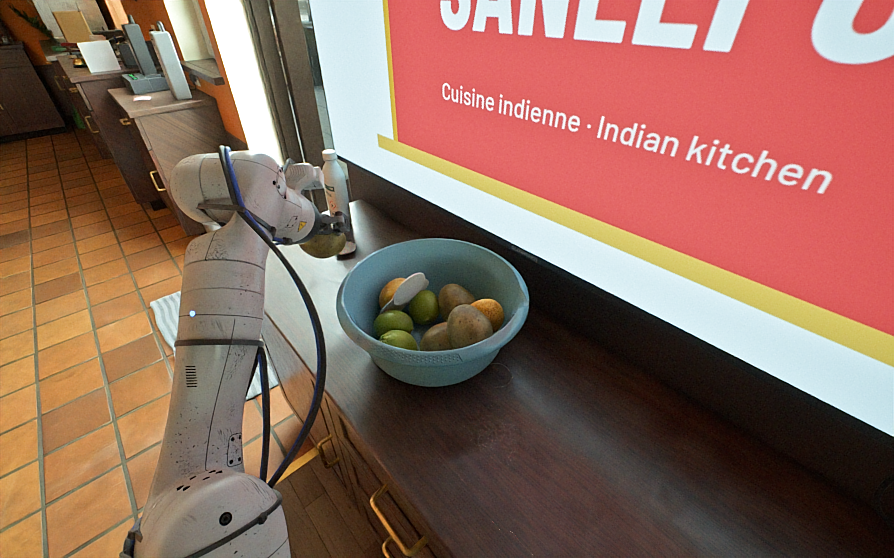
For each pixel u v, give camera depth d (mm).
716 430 576
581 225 581
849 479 500
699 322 505
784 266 411
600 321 703
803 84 347
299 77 1882
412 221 1052
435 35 649
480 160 685
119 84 2280
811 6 325
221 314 335
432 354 526
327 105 1026
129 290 1988
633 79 449
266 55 1781
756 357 469
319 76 6093
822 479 517
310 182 574
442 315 729
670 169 458
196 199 375
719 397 589
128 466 1251
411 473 530
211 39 1710
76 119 4280
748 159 398
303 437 351
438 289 806
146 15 2486
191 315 332
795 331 428
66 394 1479
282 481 1206
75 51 3032
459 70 640
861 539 461
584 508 492
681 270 495
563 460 542
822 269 389
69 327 1773
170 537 257
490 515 487
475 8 570
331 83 966
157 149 1972
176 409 334
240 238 360
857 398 409
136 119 1868
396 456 550
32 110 3942
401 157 865
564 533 470
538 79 540
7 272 2127
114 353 1642
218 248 350
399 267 767
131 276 2087
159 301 1897
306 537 1083
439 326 657
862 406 409
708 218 448
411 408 612
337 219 624
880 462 468
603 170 521
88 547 1070
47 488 1199
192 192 372
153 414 1403
